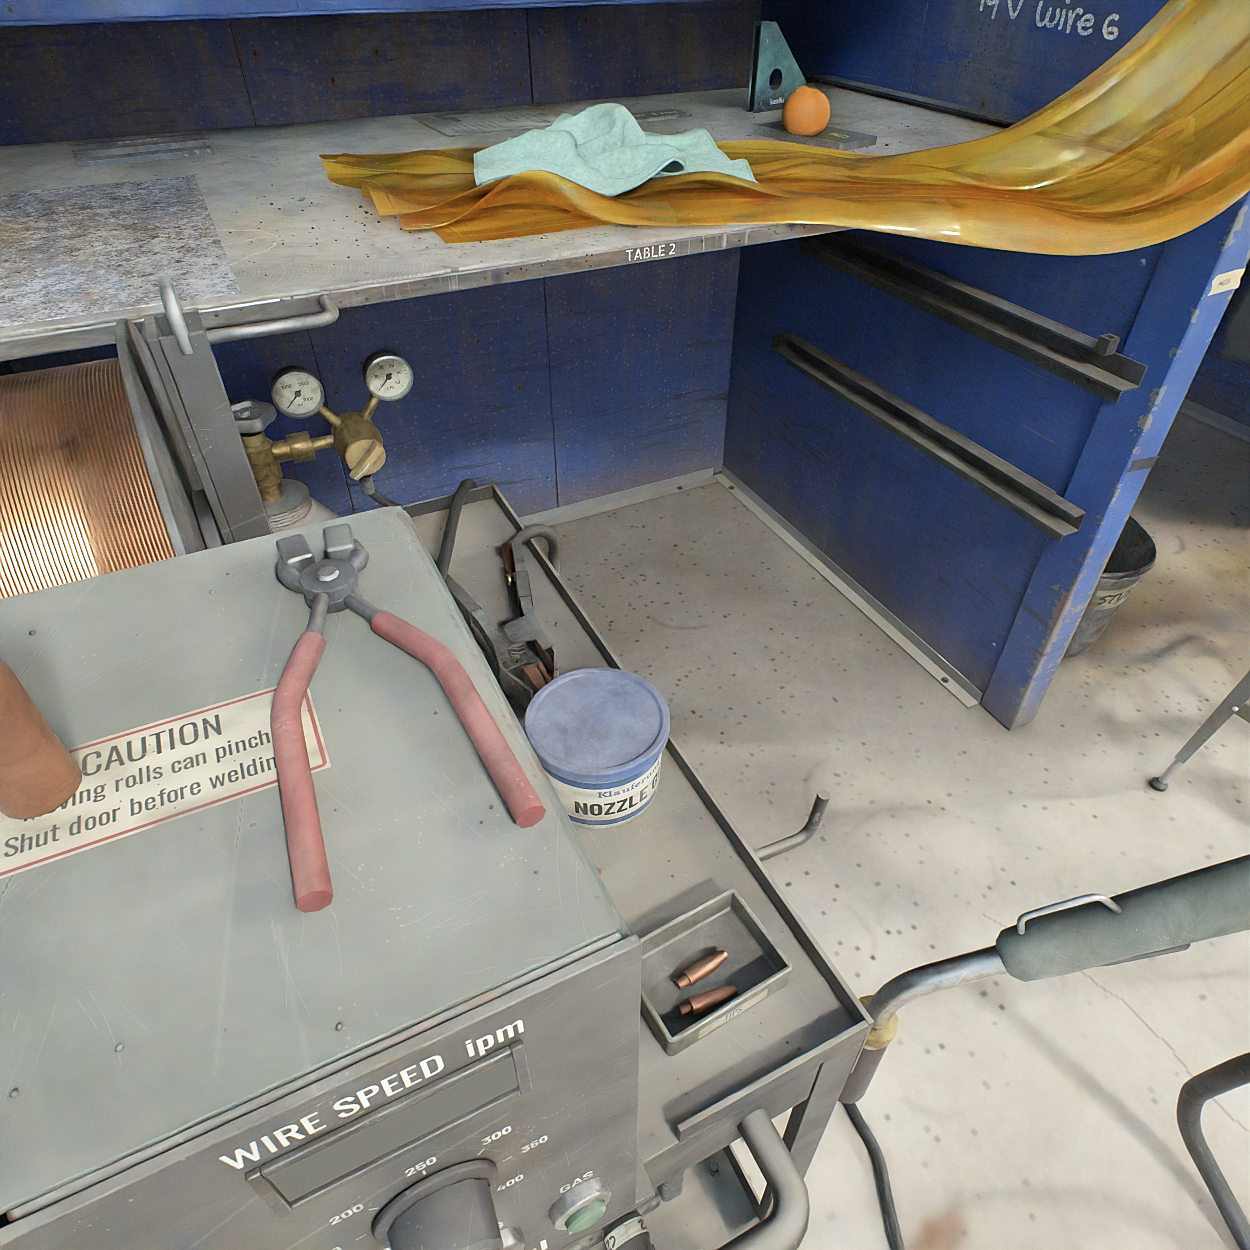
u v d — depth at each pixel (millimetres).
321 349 1565
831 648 1690
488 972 235
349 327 1564
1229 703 1278
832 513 1817
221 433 509
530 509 1998
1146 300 1068
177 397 486
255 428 889
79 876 258
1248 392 2342
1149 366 1090
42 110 1198
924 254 1379
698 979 510
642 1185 417
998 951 517
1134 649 1692
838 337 1632
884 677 1627
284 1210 237
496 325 1690
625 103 1299
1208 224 978
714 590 1833
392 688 320
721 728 1523
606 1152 343
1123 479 1172
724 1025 499
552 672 714
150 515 446
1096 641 1710
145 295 641
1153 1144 1012
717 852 590
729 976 519
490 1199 283
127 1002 228
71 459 441
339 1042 220
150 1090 211
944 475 1482
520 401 1816
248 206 840
